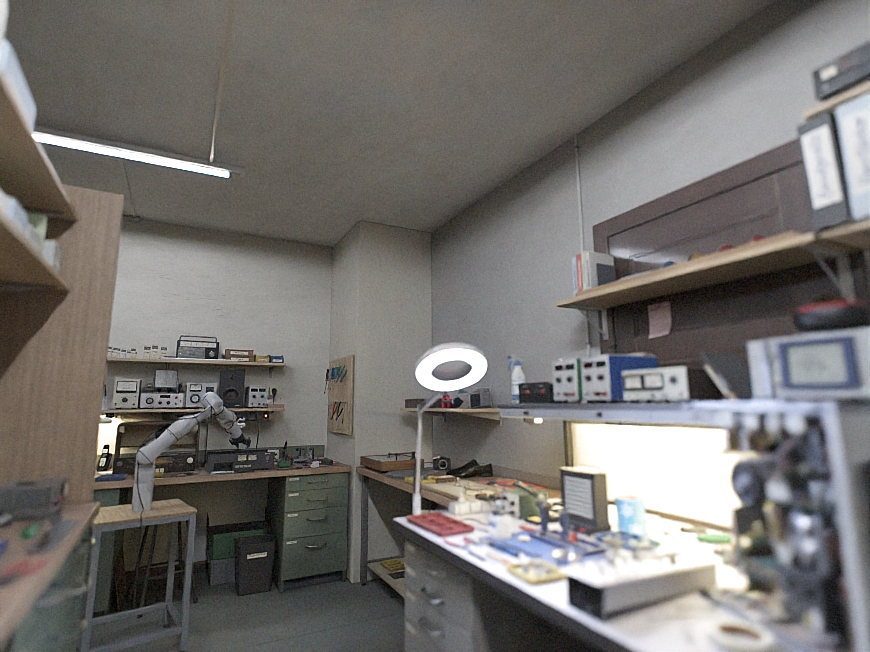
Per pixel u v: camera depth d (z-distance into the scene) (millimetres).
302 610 2957
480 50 2002
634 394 1638
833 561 850
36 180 1535
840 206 1281
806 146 1363
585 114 2450
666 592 1102
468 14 1816
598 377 1723
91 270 1875
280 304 4213
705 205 1917
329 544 3402
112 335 3610
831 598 845
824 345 1124
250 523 3723
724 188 1843
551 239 2750
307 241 4349
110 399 3545
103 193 1933
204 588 3318
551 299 2713
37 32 1894
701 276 1737
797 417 898
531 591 1171
